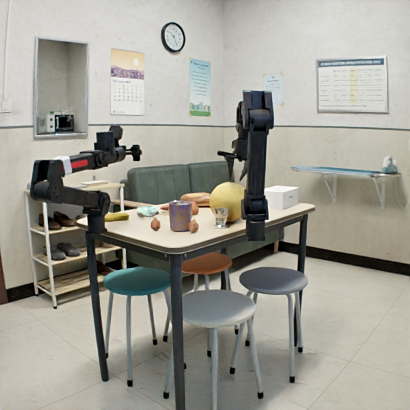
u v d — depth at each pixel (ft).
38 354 5.899
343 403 4.677
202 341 6.626
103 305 8.055
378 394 4.765
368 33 9.187
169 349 6.341
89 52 8.712
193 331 6.999
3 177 7.549
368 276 9.570
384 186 9.620
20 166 7.827
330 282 9.295
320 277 9.673
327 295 8.502
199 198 5.743
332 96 10.207
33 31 7.505
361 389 4.944
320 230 11.094
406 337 6.281
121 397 4.952
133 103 9.942
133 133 10.102
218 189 4.703
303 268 6.101
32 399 4.680
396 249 9.609
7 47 7.084
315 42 10.271
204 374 5.597
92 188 8.151
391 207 9.579
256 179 3.826
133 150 4.580
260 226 3.888
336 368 5.570
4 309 7.503
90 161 3.952
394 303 7.799
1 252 7.677
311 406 4.693
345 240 10.602
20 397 4.681
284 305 8.074
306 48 10.493
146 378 5.458
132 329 7.029
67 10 8.032
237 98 12.366
